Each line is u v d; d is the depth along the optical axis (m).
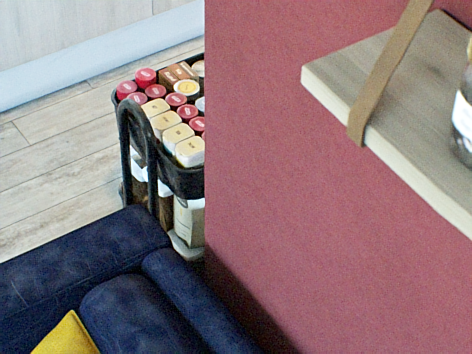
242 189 1.795
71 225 2.925
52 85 3.314
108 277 1.923
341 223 1.554
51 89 3.321
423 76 1.088
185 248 2.203
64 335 1.826
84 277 1.901
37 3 3.026
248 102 1.656
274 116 1.602
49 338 1.830
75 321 1.851
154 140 2.026
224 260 1.980
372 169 1.427
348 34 1.353
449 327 1.415
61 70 3.299
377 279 1.528
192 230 2.153
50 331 1.913
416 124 1.035
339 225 1.561
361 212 1.494
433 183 0.976
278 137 1.617
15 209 2.966
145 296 1.863
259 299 1.912
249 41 1.579
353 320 1.638
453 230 1.323
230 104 1.711
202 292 1.878
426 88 1.075
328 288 1.668
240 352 1.783
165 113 2.090
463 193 0.967
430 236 1.371
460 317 1.384
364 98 1.026
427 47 1.124
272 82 1.567
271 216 1.741
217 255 1.999
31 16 3.041
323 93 1.082
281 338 1.896
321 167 1.541
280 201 1.693
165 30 3.450
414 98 1.063
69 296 1.890
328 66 1.098
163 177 2.091
